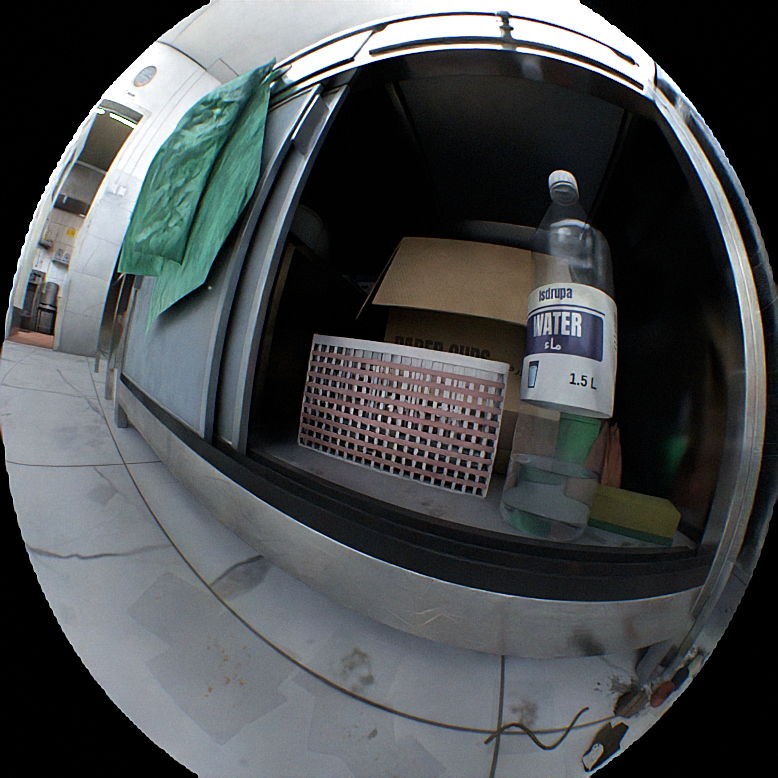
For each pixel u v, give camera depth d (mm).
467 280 350
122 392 358
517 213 506
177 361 252
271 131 239
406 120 312
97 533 121
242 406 222
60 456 149
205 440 218
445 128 330
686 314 184
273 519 172
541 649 103
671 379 227
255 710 76
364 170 672
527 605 112
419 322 420
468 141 348
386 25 193
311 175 704
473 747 69
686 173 76
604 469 257
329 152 596
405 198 790
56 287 1182
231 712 64
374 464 288
